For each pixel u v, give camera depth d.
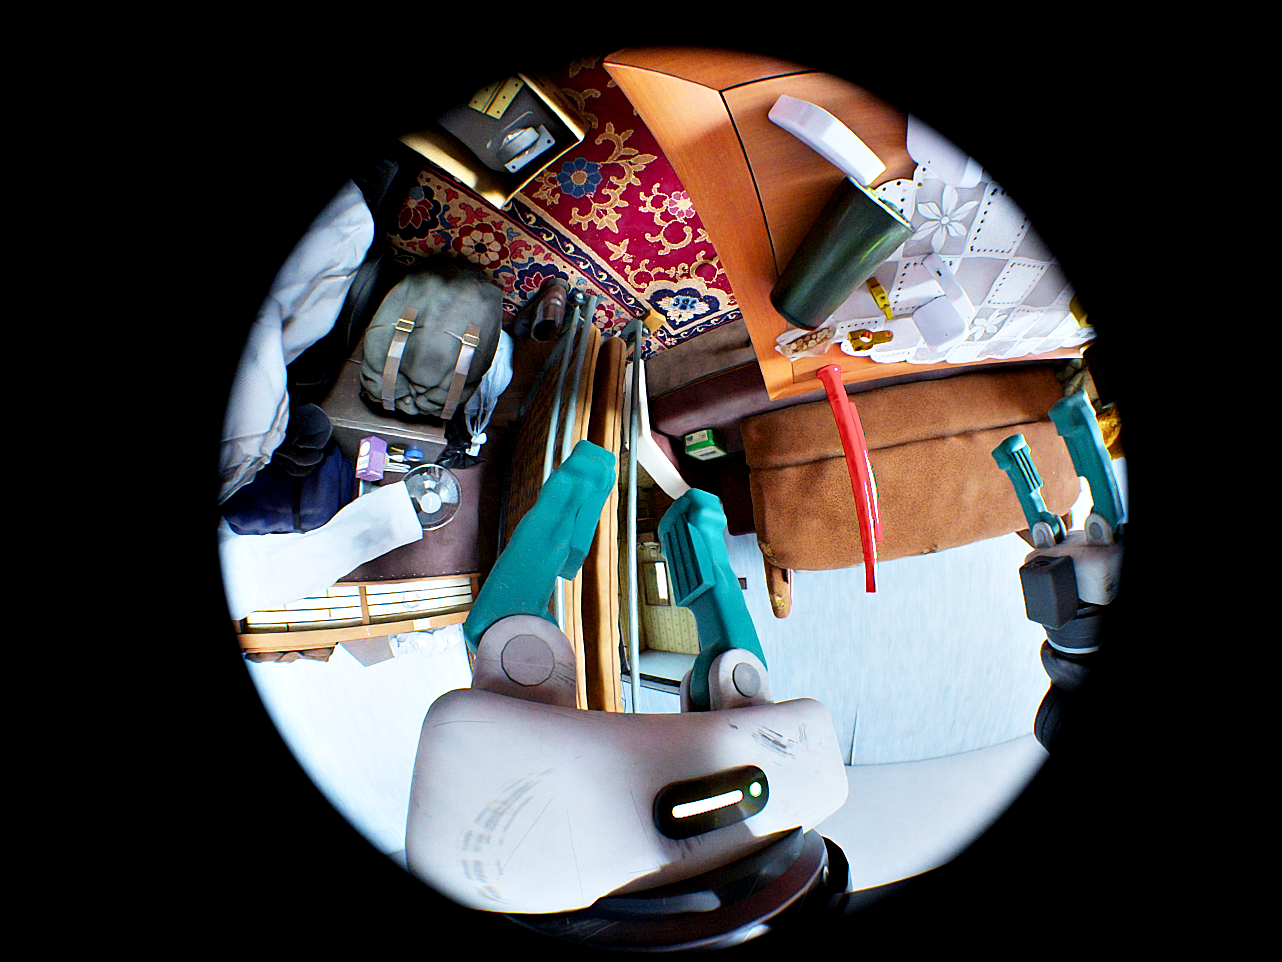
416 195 0.186
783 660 1.432
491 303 0.482
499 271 0.497
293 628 0.292
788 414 0.811
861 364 0.393
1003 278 0.114
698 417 0.901
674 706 1.792
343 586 0.478
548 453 0.557
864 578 1.245
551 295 0.569
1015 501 0.433
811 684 1.319
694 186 0.126
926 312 0.217
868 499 0.377
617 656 0.574
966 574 0.917
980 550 0.881
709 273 0.646
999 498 0.465
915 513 0.613
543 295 0.580
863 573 1.251
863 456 0.384
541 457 0.739
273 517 0.203
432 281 0.345
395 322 0.305
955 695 0.814
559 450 0.645
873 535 0.369
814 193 0.120
